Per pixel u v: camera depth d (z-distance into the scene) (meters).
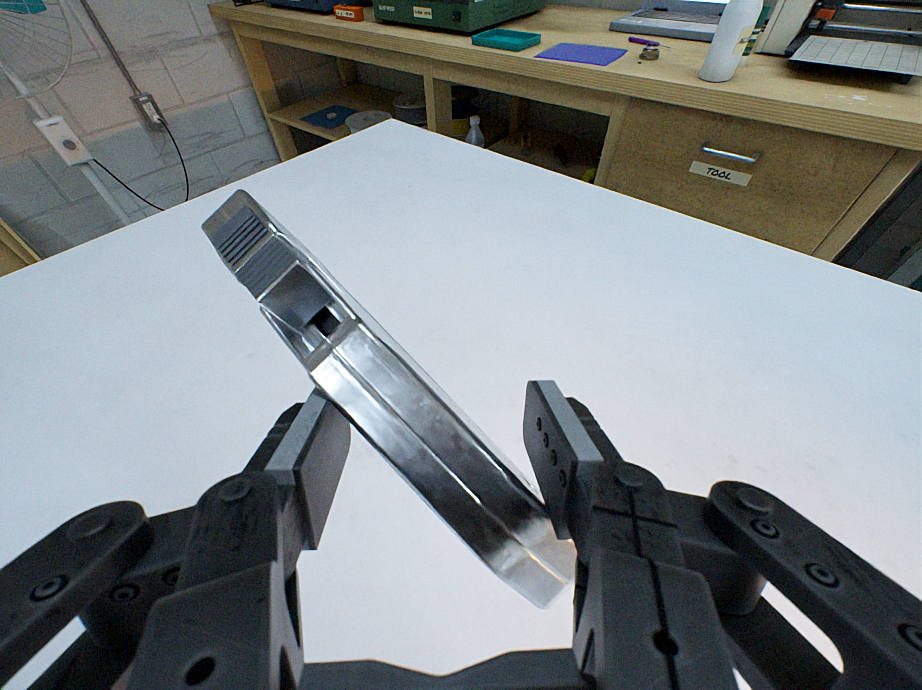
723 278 0.584
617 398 0.452
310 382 0.482
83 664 0.057
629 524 0.058
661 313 0.541
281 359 0.508
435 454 0.089
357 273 0.620
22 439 0.442
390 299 0.577
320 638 0.313
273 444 0.083
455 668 0.298
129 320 0.566
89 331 0.553
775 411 0.435
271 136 2.011
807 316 0.528
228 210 0.125
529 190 0.777
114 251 0.683
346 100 1.949
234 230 0.115
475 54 0.975
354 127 1.540
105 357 0.520
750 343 0.500
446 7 1.037
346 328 0.096
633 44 0.950
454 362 0.495
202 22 1.589
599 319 0.537
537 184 0.792
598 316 0.541
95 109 1.471
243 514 0.059
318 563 0.349
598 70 0.825
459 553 0.351
